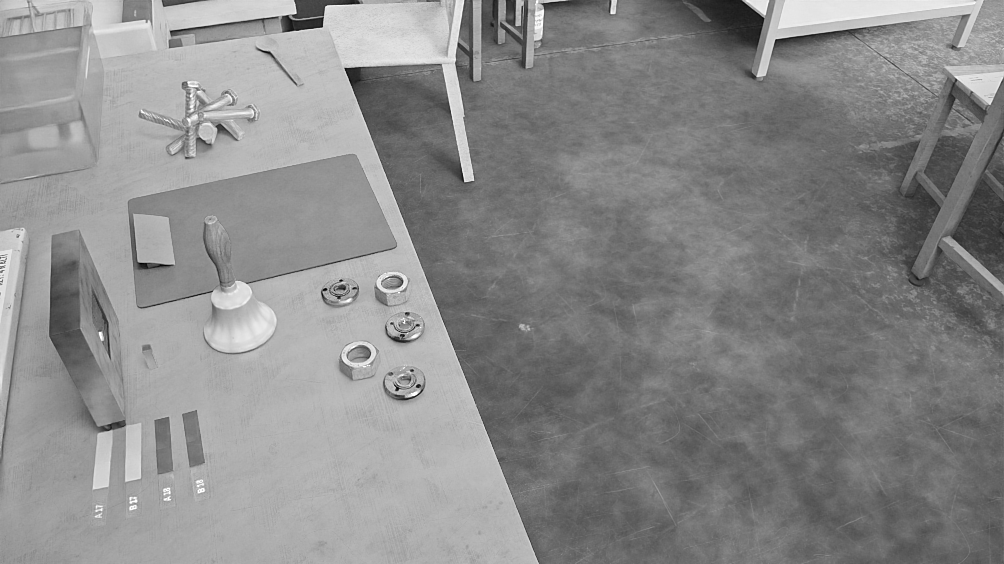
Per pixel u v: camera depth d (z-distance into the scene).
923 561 1.695
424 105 2.989
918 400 2.021
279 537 0.729
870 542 1.727
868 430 1.949
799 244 2.460
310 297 0.957
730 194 2.637
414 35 2.450
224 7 1.867
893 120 3.014
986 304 2.287
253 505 0.752
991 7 3.832
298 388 0.856
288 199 1.089
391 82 3.107
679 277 2.336
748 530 1.744
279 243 1.022
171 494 0.757
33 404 0.829
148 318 0.924
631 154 2.790
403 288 0.943
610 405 1.988
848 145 2.876
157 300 0.942
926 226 2.545
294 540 0.727
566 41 3.397
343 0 3.031
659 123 2.942
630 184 2.661
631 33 3.470
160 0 1.709
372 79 3.121
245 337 0.889
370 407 0.840
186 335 0.907
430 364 0.886
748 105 3.057
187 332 0.910
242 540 0.725
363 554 0.719
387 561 0.715
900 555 1.705
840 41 3.486
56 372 0.861
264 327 0.904
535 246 2.419
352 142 1.198
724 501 1.796
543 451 1.883
